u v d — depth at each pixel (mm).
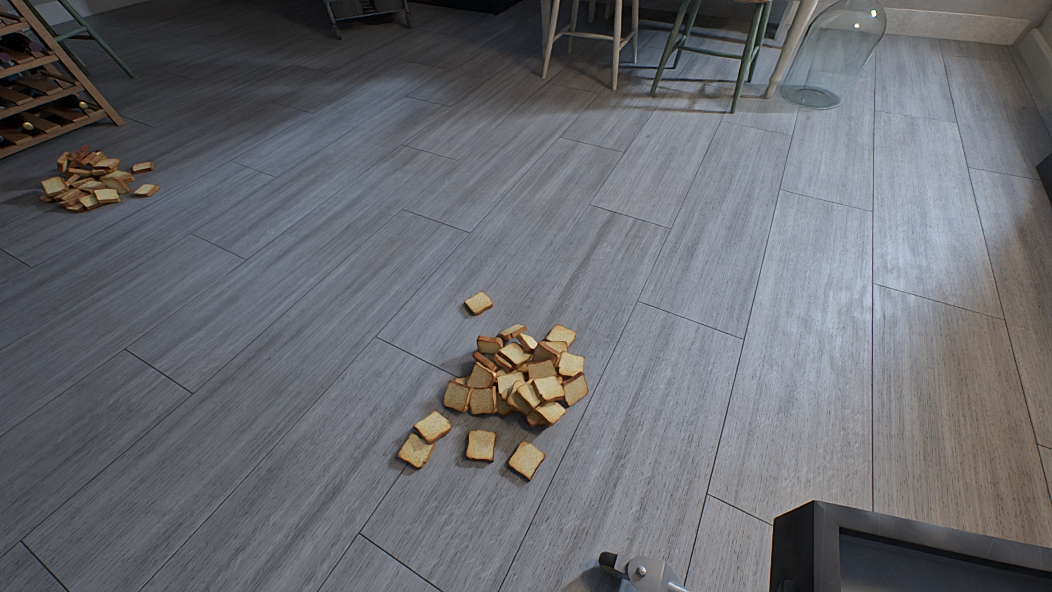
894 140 1708
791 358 1059
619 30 1916
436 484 888
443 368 1074
